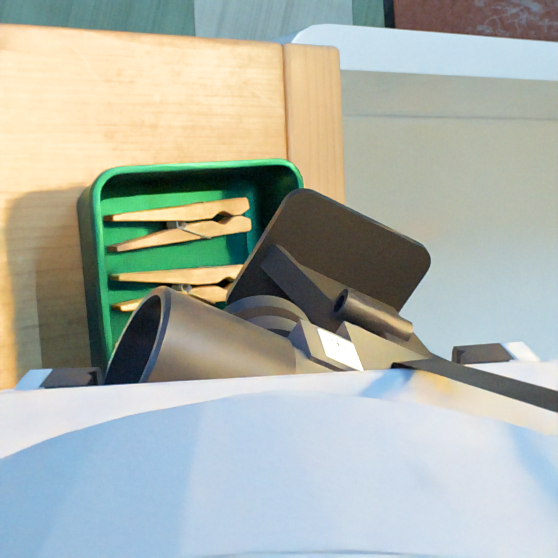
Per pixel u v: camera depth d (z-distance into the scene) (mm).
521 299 989
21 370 444
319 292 270
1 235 437
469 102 804
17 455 59
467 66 645
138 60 471
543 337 1008
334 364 203
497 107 854
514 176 978
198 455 51
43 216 447
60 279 453
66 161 453
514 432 58
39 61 444
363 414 57
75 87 454
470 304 950
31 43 442
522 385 125
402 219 900
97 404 150
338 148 538
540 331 1006
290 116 520
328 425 54
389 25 1716
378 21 1706
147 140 475
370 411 57
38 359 448
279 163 475
